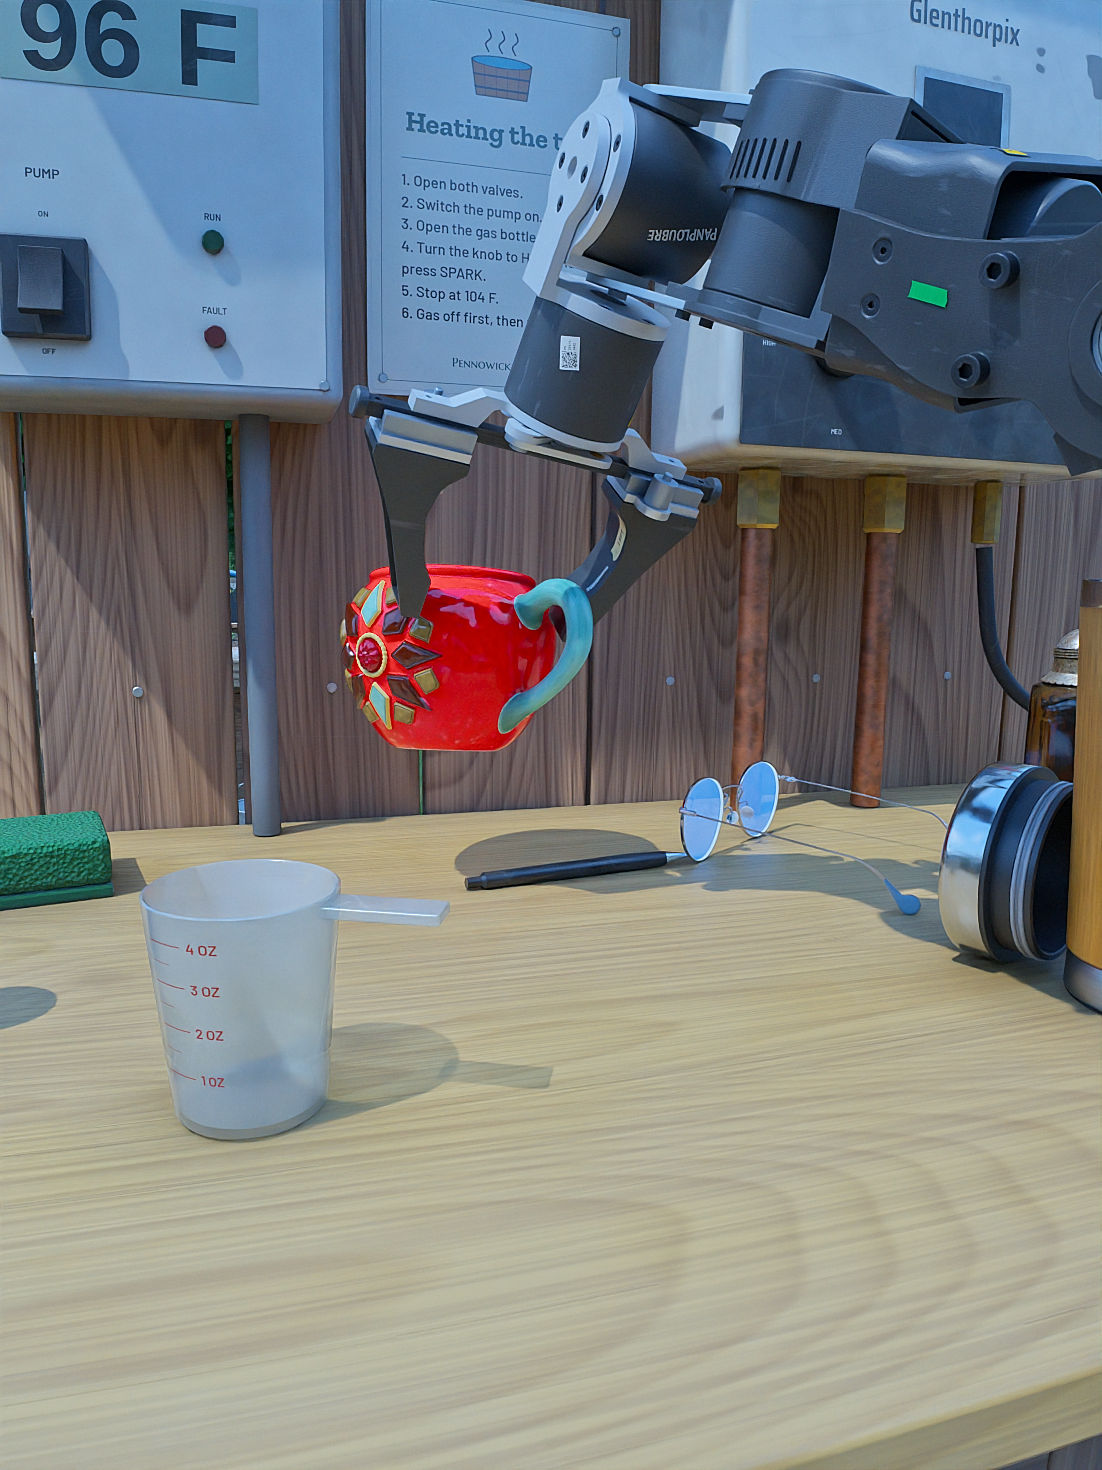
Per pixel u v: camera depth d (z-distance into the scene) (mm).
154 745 640
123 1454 185
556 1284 235
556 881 548
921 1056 351
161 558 623
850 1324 222
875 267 273
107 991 396
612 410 407
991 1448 203
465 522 674
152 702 636
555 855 599
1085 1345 214
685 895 527
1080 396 242
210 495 625
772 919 491
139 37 504
